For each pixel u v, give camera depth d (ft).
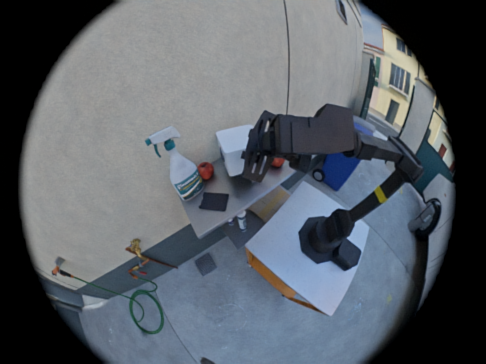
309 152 0.411
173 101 1.108
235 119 1.743
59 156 0.398
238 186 1.568
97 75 0.370
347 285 0.872
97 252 1.267
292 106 2.249
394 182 0.477
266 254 1.384
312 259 1.215
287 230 1.551
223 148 1.215
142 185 1.441
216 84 1.250
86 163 0.748
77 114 0.421
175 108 1.173
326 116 0.366
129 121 0.923
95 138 0.724
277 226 1.610
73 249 0.795
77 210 0.803
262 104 1.829
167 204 1.900
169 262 2.995
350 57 2.122
